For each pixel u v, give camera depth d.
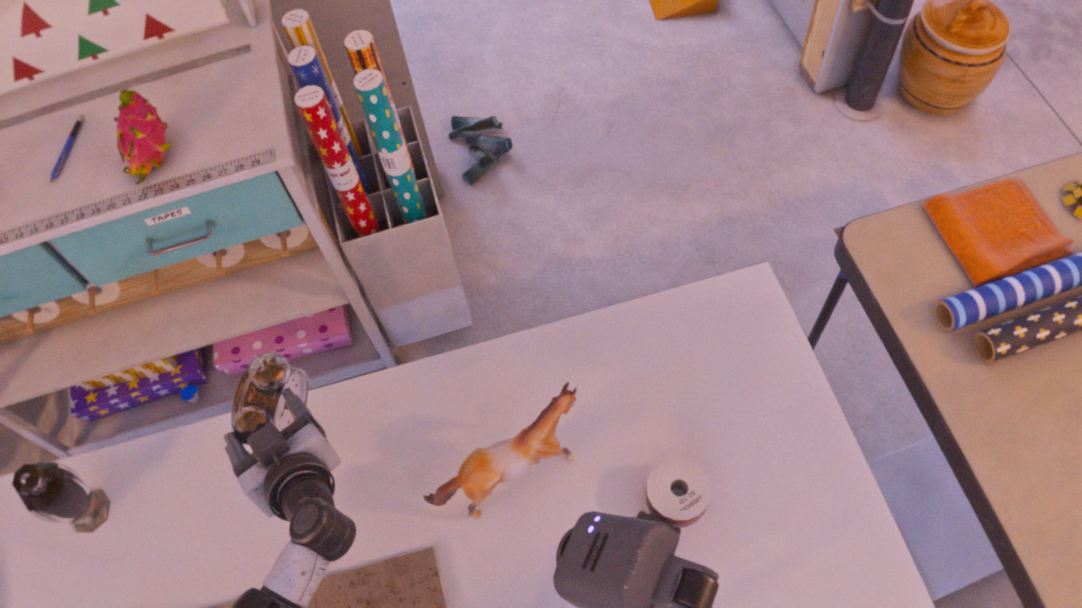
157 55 1.314
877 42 2.053
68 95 1.284
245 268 1.605
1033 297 1.133
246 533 1.066
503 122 2.347
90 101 1.272
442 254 1.606
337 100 1.488
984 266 1.174
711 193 2.173
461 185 2.240
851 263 1.232
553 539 1.039
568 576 0.518
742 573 1.001
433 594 0.998
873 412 1.836
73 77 1.306
